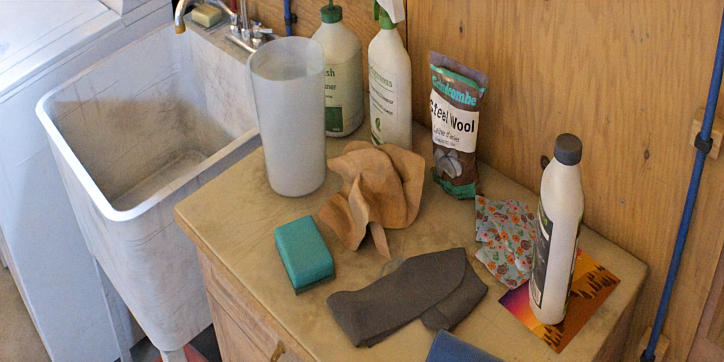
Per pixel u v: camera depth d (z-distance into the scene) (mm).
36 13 1723
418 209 1125
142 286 1245
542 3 986
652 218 966
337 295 969
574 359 879
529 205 1119
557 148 820
